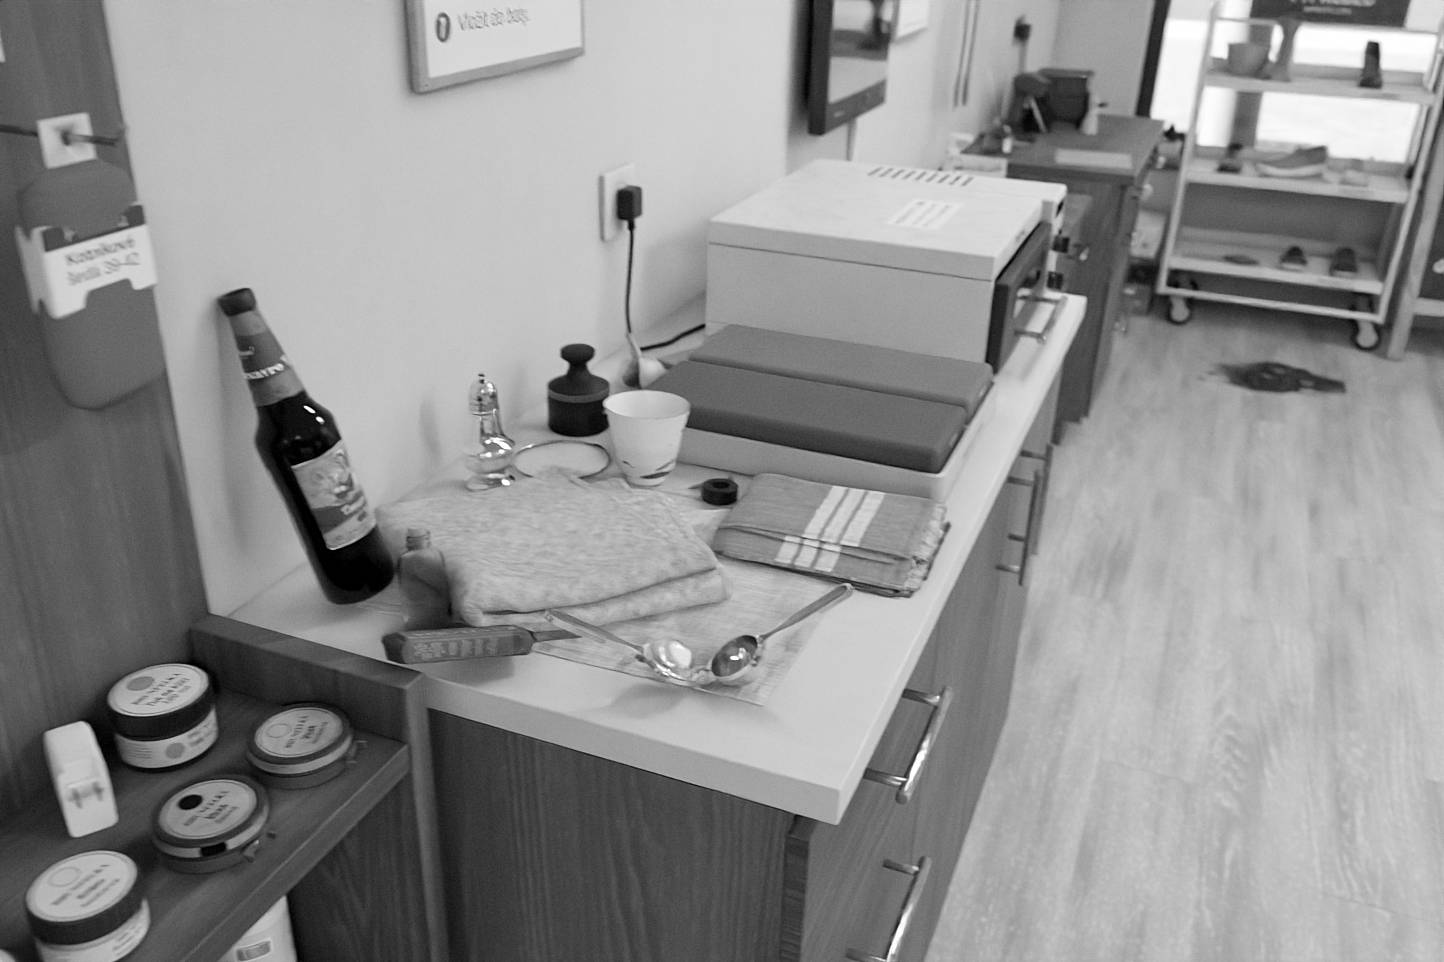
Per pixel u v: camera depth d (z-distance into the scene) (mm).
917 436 1287
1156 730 2455
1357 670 2665
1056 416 3654
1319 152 4513
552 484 1276
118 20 855
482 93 1278
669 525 1182
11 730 854
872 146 2691
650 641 1046
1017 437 1466
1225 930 1986
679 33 1687
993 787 2285
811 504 1235
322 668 952
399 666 953
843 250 1591
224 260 988
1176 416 3927
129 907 745
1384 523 3296
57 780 824
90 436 869
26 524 834
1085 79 3977
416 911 1027
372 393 1201
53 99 792
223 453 1028
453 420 1344
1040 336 1616
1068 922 1992
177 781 902
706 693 984
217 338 997
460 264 1300
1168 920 2002
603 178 1549
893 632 1072
